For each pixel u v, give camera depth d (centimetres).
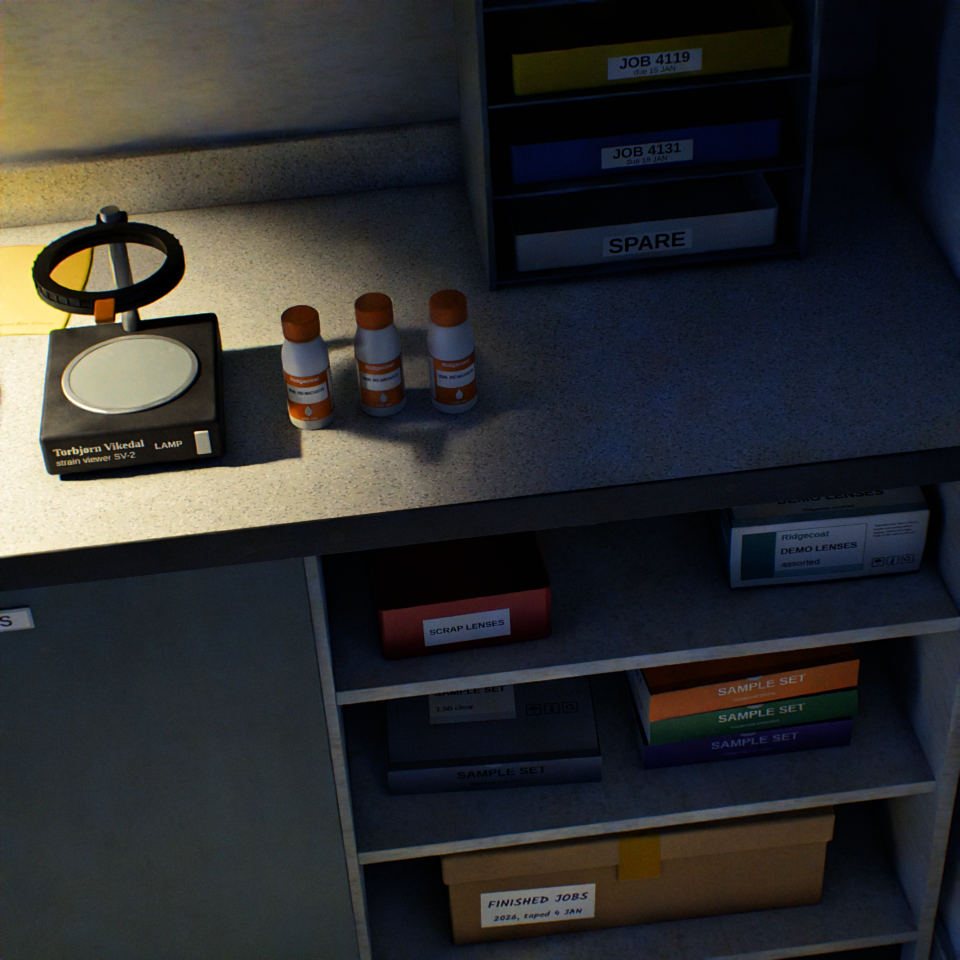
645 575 193.9
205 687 176.1
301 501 164.7
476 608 182.9
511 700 208.5
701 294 187.4
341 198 205.8
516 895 212.4
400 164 205.2
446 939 218.2
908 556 190.1
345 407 175.3
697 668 199.3
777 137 184.3
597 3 191.7
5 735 176.8
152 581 167.3
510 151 181.9
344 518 162.6
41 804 183.1
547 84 176.9
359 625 190.1
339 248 197.6
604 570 194.8
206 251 198.5
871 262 190.5
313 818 189.1
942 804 202.4
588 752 201.8
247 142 202.3
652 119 192.6
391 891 224.1
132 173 202.0
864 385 174.1
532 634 186.2
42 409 169.2
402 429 172.2
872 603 188.9
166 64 196.8
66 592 166.9
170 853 189.7
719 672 198.6
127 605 168.7
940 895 219.1
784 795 201.1
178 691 176.0
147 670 173.8
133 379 171.5
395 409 173.6
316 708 179.5
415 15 196.8
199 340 176.3
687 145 183.5
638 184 183.9
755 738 203.7
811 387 174.2
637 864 210.4
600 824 199.5
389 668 185.0
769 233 190.4
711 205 197.7
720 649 185.5
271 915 197.6
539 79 176.5
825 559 189.2
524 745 203.0
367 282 192.2
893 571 191.3
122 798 183.9
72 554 161.3
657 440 169.1
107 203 203.8
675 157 184.2
